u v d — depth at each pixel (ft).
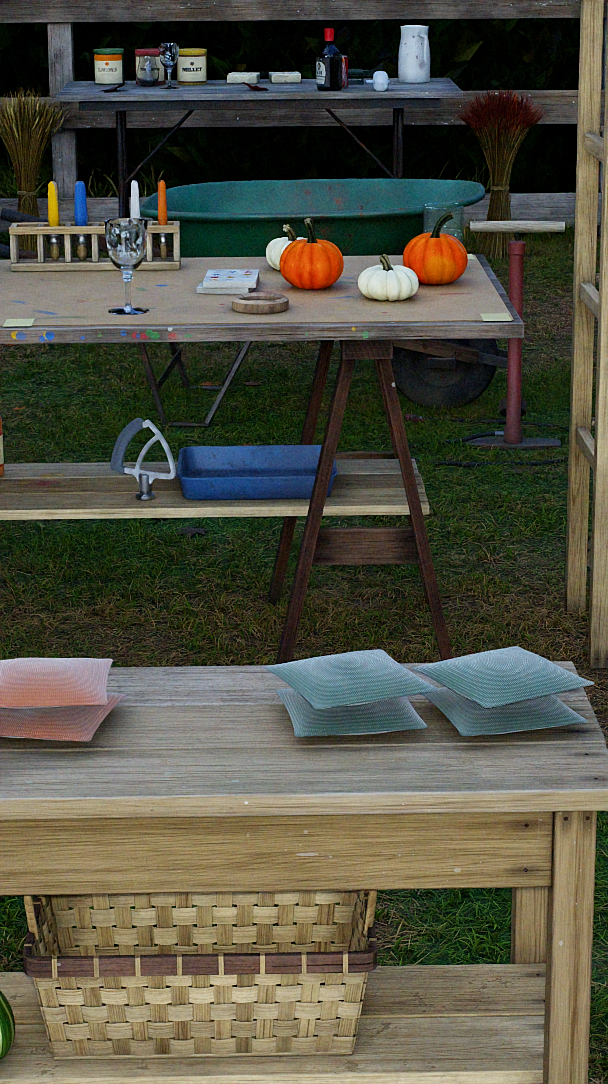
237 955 8.077
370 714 8.054
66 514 14.001
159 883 7.788
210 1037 8.253
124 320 13.109
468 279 14.366
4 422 20.846
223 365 23.517
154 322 13.042
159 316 13.221
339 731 7.976
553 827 7.765
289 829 7.741
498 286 14.149
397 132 27.762
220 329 12.957
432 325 12.978
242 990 8.158
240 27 31.308
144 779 7.731
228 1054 8.282
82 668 8.170
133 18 30.356
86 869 7.767
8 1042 8.228
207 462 14.849
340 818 7.733
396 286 13.547
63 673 8.082
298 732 7.974
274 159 33.805
